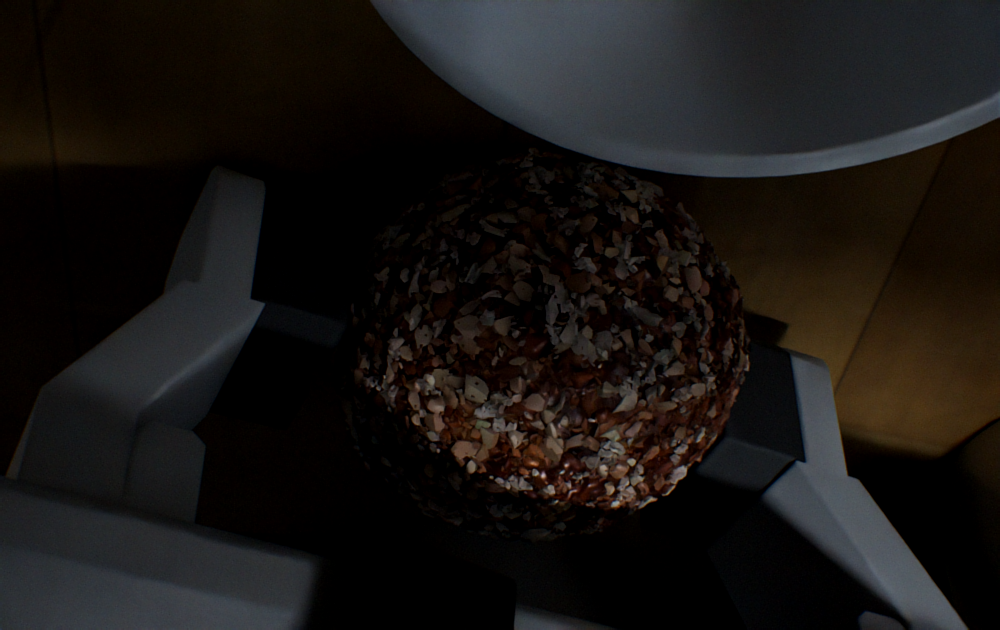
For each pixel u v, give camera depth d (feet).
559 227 0.463
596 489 0.476
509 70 0.288
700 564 0.727
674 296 0.469
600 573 0.716
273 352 0.494
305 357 0.496
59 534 0.367
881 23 0.292
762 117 0.301
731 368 0.490
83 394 0.423
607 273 0.461
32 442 0.408
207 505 0.686
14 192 0.539
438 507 0.494
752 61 0.298
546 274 0.458
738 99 0.300
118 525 0.377
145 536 0.378
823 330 0.600
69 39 0.488
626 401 0.461
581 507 0.484
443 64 0.283
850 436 0.652
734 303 0.492
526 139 0.523
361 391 0.486
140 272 0.570
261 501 0.684
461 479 0.474
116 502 0.407
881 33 0.293
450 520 0.496
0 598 0.350
